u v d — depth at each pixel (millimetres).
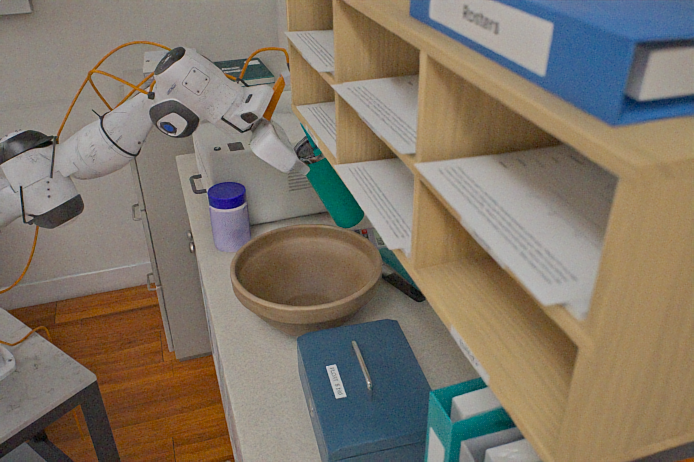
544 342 550
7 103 2328
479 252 661
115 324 2630
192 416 2200
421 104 556
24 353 1455
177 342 2380
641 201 328
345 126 827
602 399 407
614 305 363
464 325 570
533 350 541
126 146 1301
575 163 574
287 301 1274
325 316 1079
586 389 395
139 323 2634
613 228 341
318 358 1012
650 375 411
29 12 2140
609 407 414
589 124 360
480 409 662
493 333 561
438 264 651
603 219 488
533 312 585
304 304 1266
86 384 1382
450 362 1132
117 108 1304
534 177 550
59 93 2367
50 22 2242
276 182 1503
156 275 2213
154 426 2163
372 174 818
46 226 1347
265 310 1084
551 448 453
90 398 1403
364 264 1246
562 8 392
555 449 452
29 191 1307
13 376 1392
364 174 817
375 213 729
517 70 437
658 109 373
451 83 552
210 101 1117
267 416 1029
